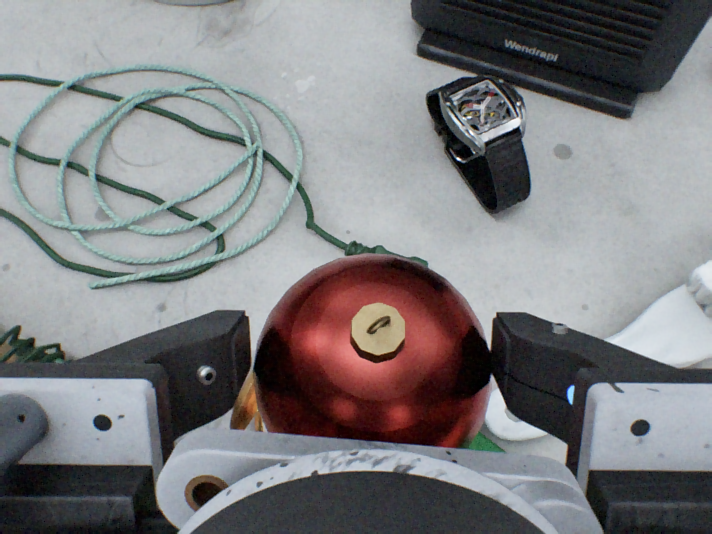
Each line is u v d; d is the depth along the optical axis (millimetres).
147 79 435
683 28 351
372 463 63
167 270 363
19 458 85
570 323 352
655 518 85
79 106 426
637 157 398
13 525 87
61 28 458
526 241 375
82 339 354
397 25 452
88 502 86
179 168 403
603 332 349
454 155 383
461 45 426
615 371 97
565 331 145
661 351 327
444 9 406
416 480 61
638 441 91
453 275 366
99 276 371
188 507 74
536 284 362
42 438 92
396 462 64
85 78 430
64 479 90
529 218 381
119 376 94
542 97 421
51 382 92
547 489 70
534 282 363
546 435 326
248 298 363
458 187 392
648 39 364
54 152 410
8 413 85
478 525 57
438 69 433
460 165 395
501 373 153
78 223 387
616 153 400
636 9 350
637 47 371
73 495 86
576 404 98
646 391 90
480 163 396
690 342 323
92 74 430
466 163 396
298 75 434
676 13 344
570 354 133
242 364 157
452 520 57
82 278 370
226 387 148
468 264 369
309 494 59
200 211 388
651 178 392
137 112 423
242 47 446
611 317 353
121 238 382
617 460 92
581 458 95
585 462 94
